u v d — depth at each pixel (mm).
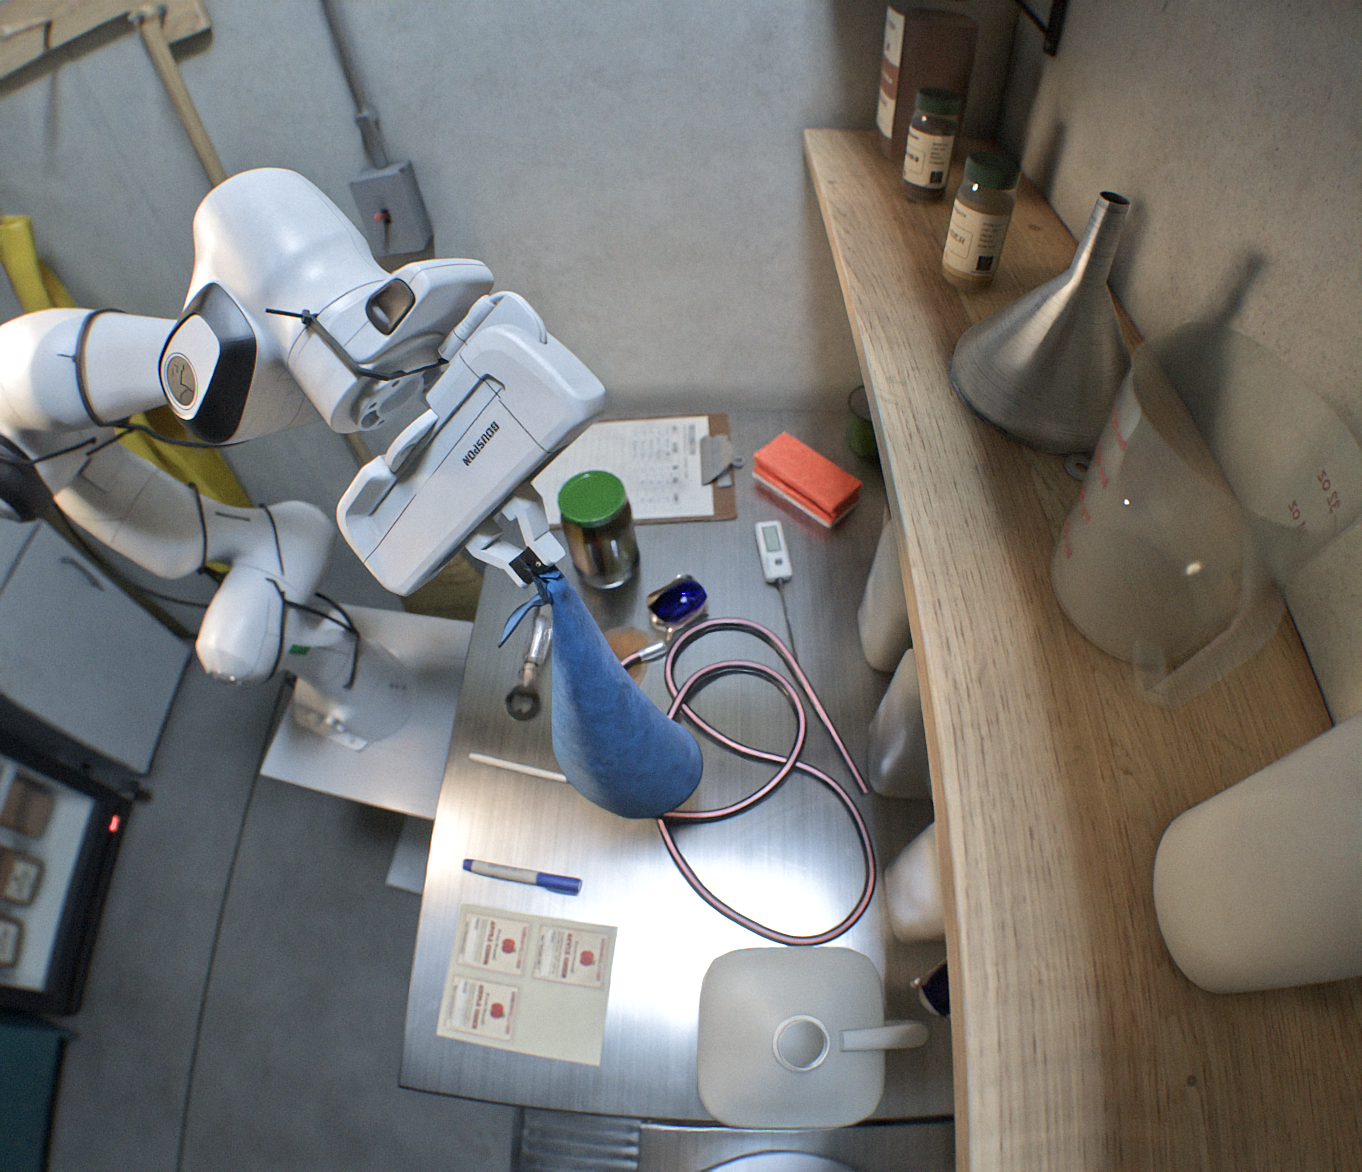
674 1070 603
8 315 901
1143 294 465
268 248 321
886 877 696
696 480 1017
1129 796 284
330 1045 1350
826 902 688
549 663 869
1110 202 312
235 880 1577
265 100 673
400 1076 604
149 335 455
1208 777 284
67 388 414
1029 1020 237
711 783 770
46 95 597
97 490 605
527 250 894
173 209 788
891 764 766
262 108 682
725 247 884
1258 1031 216
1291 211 287
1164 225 420
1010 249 546
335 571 1619
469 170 786
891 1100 569
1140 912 255
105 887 1525
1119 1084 216
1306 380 303
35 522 1352
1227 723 297
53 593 1405
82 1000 1372
